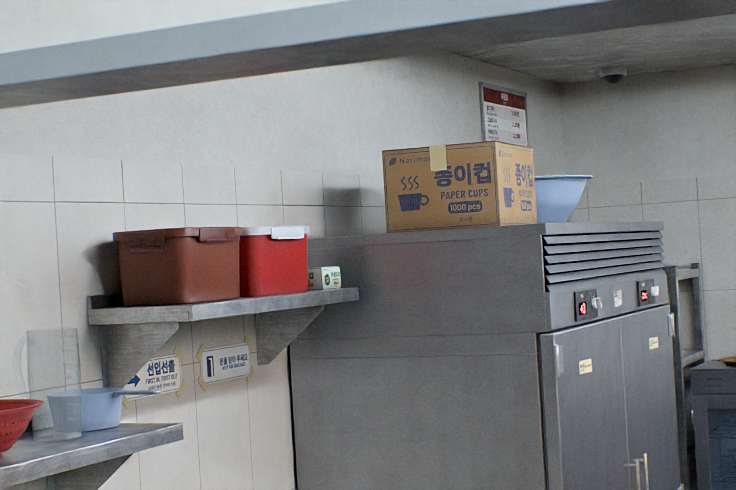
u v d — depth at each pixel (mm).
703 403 5483
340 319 3706
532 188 4061
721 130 5880
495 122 5381
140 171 3204
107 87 1290
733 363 5478
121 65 1175
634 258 4238
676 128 5966
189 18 1153
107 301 3042
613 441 3868
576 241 3676
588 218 6151
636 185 6050
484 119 5258
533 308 3461
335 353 3716
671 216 5984
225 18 1137
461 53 5047
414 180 3812
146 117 3239
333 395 3721
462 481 3558
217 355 3458
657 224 4495
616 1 989
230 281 3124
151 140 3252
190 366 3349
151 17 1170
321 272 3500
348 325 3696
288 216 3839
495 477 3517
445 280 3566
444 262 3567
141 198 3202
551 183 4233
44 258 2873
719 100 5881
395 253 3629
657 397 4348
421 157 3803
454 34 1096
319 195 4015
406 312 3618
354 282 3685
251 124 3681
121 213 3127
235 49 1124
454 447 3566
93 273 3021
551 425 3446
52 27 1218
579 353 3623
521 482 3486
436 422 3587
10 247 2778
